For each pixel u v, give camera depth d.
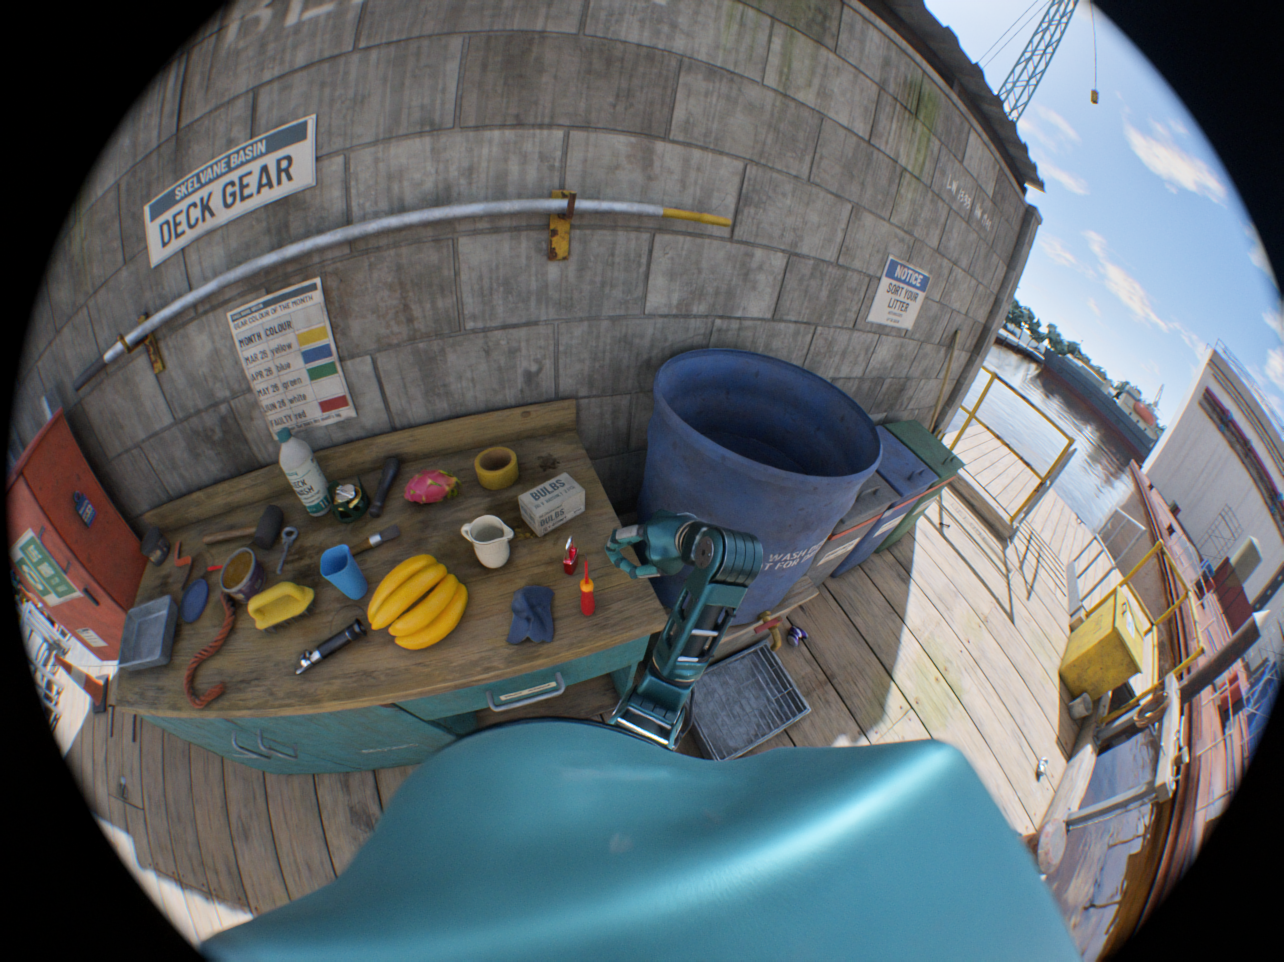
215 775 0.425
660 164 0.624
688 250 0.810
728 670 1.386
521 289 0.719
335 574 0.466
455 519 0.717
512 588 0.628
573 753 0.080
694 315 0.962
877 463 0.699
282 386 0.547
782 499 0.668
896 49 0.406
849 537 1.342
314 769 0.630
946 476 1.558
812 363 1.290
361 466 0.749
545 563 0.679
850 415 0.914
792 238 0.880
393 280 0.564
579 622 0.603
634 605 0.643
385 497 0.704
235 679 0.325
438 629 0.512
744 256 0.877
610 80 0.439
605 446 1.156
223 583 0.398
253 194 0.249
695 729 1.141
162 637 0.243
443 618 0.524
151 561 0.330
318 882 0.385
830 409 0.981
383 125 0.327
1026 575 1.972
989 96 0.484
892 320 1.298
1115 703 1.490
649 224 0.726
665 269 0.827
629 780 0.072
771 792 0.061
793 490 0.649
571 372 0.927
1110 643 0.959
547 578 0.656
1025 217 1.101
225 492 0.536
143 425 0.288
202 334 0.337
